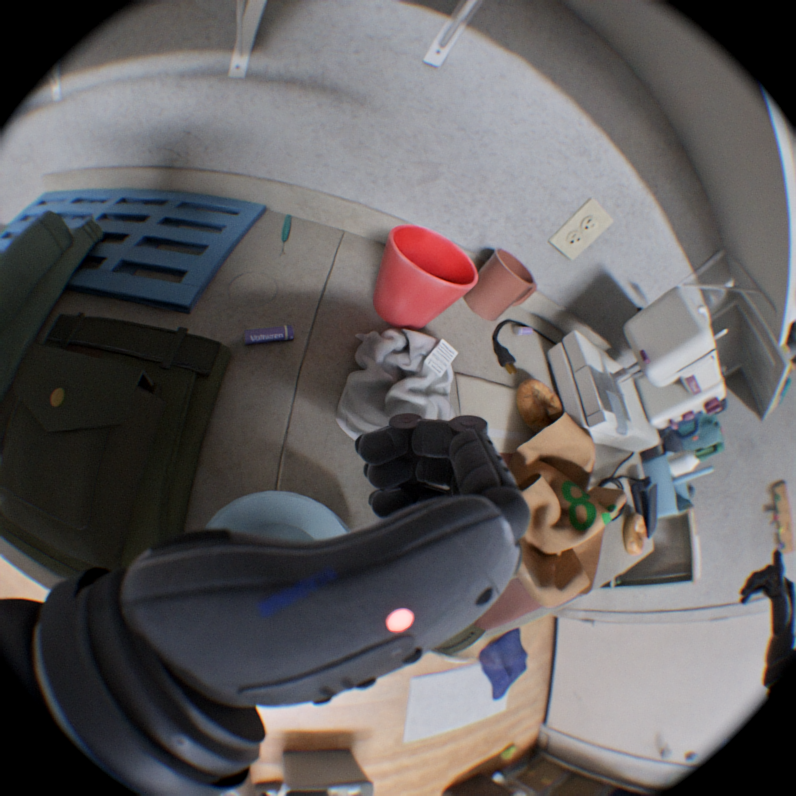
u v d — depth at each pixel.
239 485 0.181
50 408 0.085
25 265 0.073
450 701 0.751
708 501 0.630
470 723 0.694
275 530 0.173
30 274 0.084
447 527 0.054
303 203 0.326
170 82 0.111
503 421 0.327
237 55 0.114
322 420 0.234
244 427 0.202
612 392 0.362
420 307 0.275
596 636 0.857
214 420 0.192
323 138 0.250
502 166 0.277
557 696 0.806
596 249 0.366
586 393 0.350
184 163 0.234
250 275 0.267
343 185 0.318
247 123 0.209
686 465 0.421
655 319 0.264
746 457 0.498
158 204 0.247
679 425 0.614
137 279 0.186
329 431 0.233
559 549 0.230
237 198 0.301
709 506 0.618
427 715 0.683
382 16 0.100
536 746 0.624
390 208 0.355
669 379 0.272
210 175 0.255
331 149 0.266
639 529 0.358
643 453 0.585
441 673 0.825
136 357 0.160
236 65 0.127
